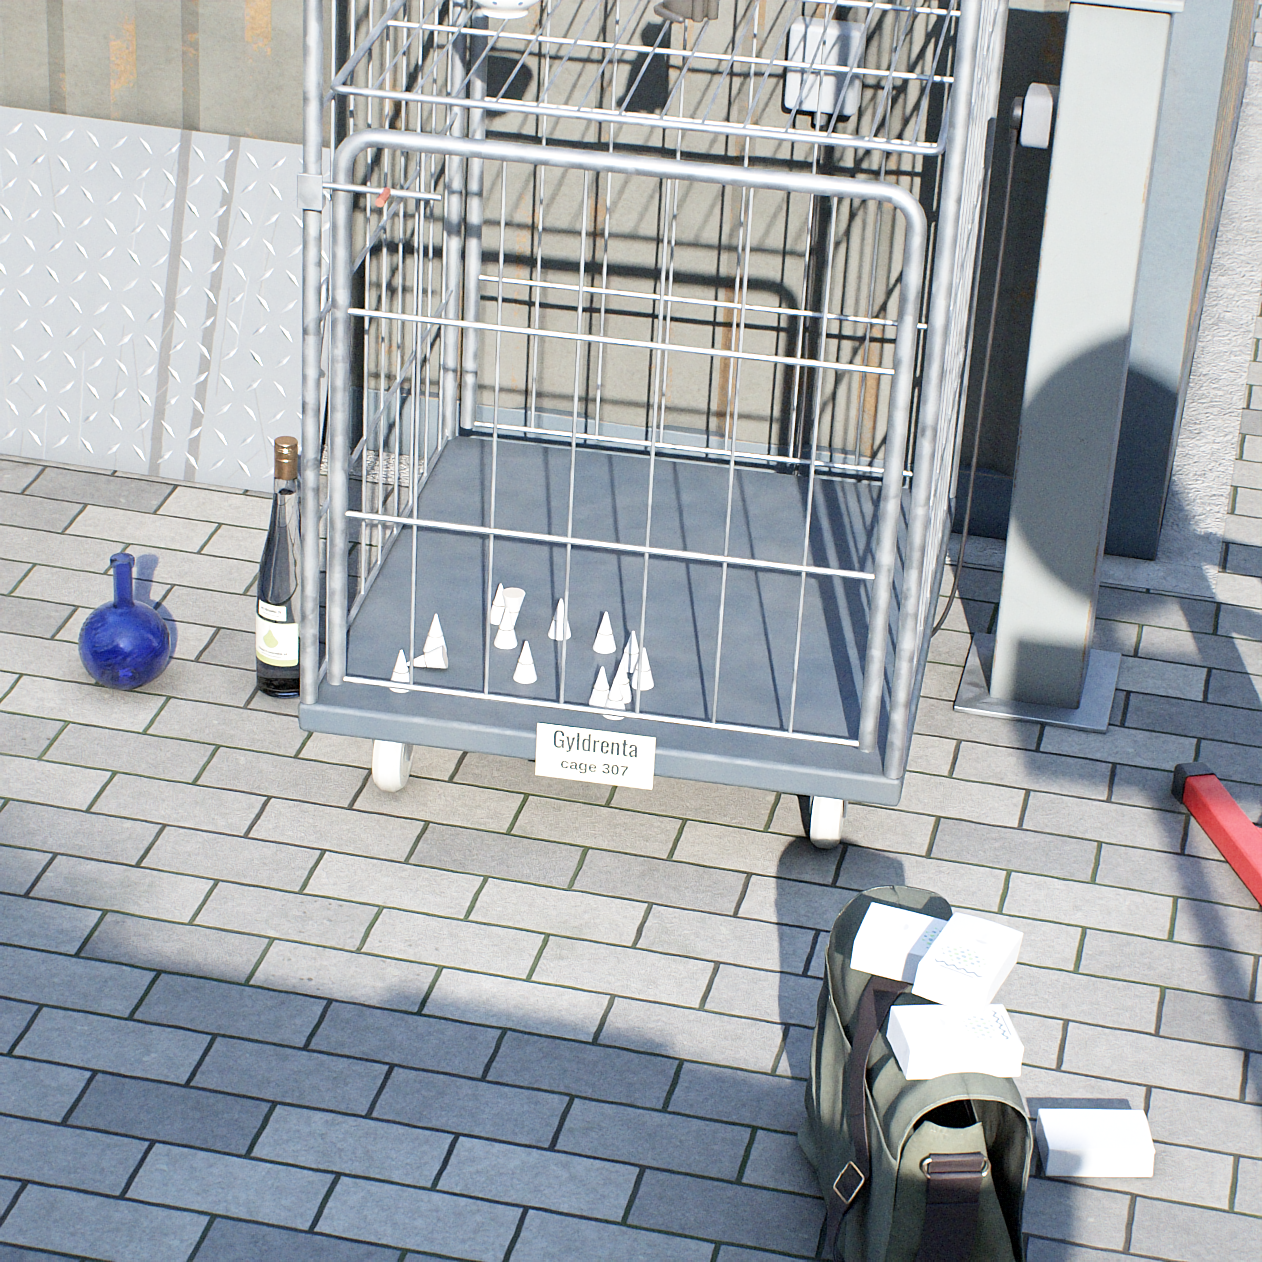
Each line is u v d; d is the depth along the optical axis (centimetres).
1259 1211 347.9
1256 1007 381.3
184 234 484.9
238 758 418.6
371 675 403.1
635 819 410.5
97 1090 355.8
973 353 475.2
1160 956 389.6
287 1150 348.2
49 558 464.2
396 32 471.3
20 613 449.5
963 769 425.6
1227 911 399.0
